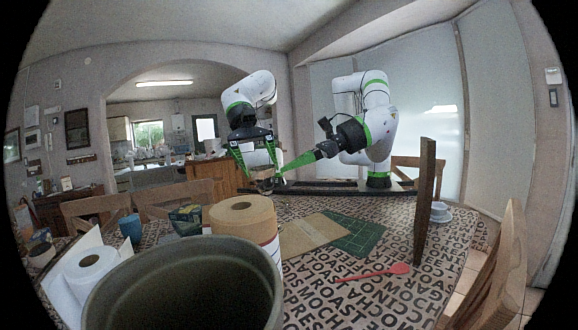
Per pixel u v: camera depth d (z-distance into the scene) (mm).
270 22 1880
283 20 1860
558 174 413
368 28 1591
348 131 474
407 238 516
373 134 471
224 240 269
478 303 206
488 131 1062
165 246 242
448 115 1447
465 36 1077
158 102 4497
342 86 867
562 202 356
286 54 2786
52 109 1090
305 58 2428
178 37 1845
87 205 640
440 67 1410
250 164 1116
